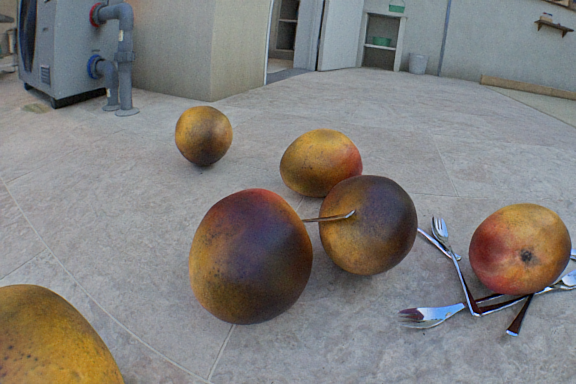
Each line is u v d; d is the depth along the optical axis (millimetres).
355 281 260
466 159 697
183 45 780
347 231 231
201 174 394
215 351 117
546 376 126
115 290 104
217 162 452
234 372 104
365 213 243
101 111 477
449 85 2558
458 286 268
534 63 3580
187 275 188
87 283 80
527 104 2049
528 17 3433
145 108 618
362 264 220
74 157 236
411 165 616
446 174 590
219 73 865
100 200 203
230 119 706
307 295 225
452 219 415
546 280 207
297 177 376
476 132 985
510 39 3499
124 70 500
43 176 132
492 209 456
